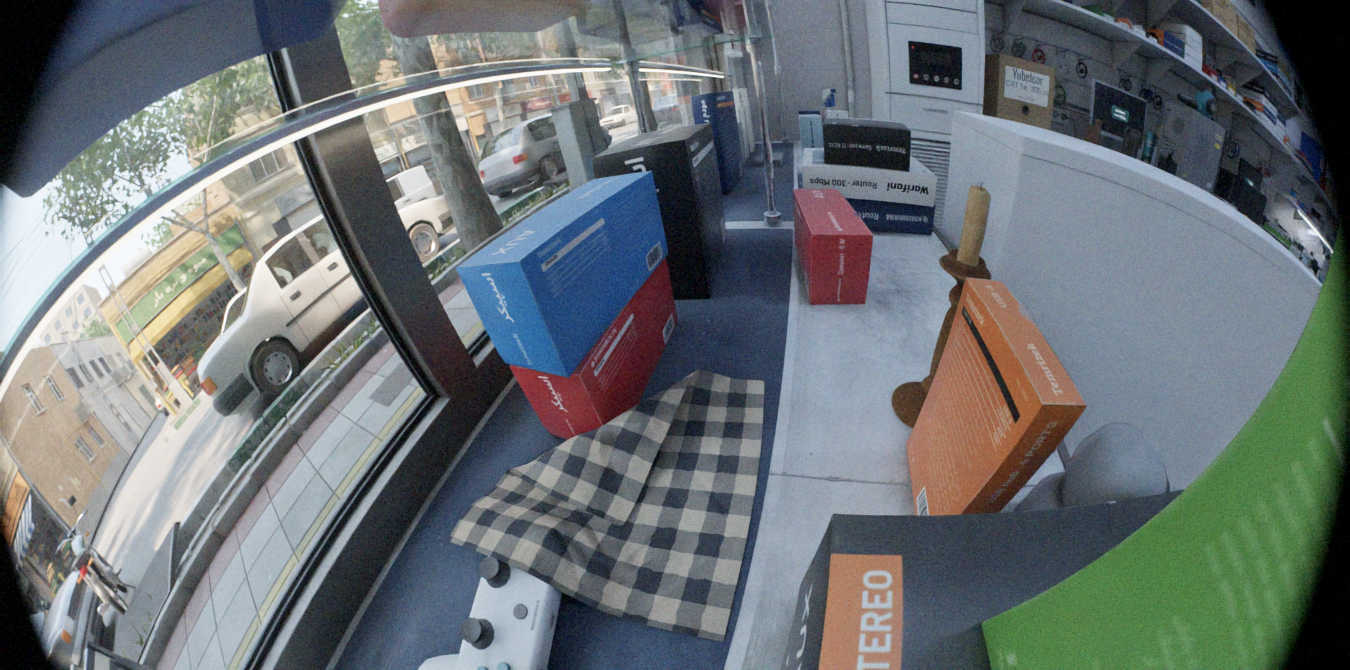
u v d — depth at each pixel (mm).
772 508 236
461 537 220
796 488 243
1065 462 173
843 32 1161
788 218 636
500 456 319
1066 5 418
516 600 182
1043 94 771
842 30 1169
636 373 333
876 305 387
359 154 191
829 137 480
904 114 1116
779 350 361
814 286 394
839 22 1146
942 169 1189
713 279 478
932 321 344
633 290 315
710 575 206
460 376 332
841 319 380
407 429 287
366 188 206
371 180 208
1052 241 303
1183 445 201
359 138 187
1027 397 94
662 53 478
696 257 426
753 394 321
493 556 201
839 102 1426
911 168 466
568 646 180
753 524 229
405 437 284
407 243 256
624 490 263
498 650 156
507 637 163
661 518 246
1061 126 898
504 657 152
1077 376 357
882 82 1088
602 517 249
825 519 219
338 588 178
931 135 1116
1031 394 91
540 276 208
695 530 234
